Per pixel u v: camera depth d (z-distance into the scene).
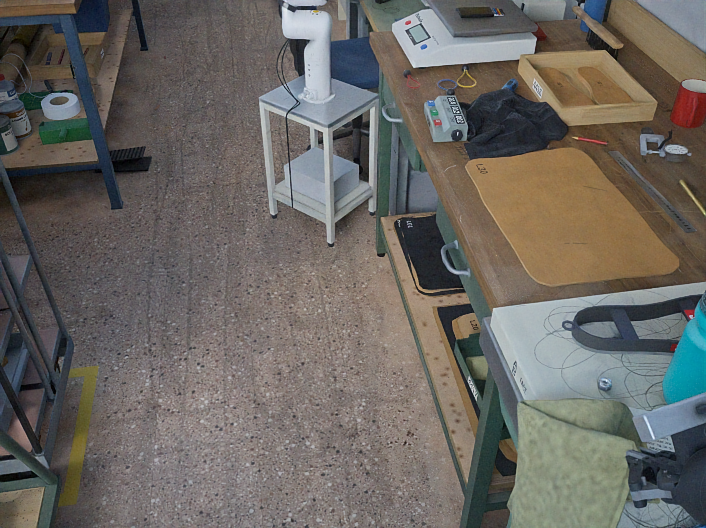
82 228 2.864
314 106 2.518
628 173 1.562
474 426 1.852
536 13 2.395
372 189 2.845
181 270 2.659
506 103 1.758
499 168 1.571
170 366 2.284
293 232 2.845
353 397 2.185
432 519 1.866
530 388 0.960
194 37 4.419
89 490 1.933
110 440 2.060
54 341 2.048
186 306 2.505
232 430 2.088
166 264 2.687
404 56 2.057
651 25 2.024
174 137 3.442
